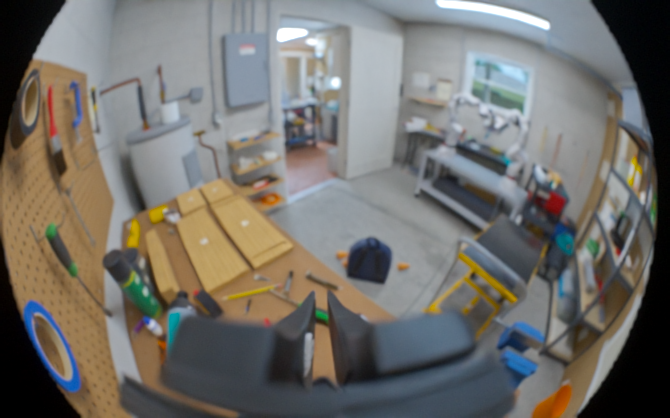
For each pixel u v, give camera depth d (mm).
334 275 602
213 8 1064
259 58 1485
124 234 675
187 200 885
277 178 2011
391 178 3133
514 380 195
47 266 102
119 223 699
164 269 463
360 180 3058
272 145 2076
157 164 943
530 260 883
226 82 1418
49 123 138
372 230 2155
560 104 1403
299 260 648
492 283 830
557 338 645
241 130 1779
